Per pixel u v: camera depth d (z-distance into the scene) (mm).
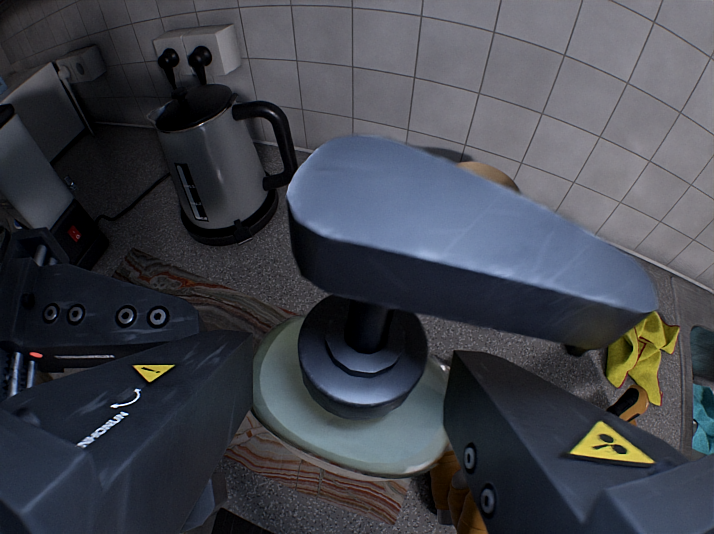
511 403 65
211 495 74
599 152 411
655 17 215
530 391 71
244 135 442
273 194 561
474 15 334
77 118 724
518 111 424
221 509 820
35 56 591
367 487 343
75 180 649
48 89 583
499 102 426
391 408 75
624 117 346
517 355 428
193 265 508
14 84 521
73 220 430
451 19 351
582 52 308
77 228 443
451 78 425
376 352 70
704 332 437
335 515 325
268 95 563
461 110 463
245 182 475
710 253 416
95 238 491
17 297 79
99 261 514
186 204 474
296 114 582
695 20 182
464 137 502
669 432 340
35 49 565
